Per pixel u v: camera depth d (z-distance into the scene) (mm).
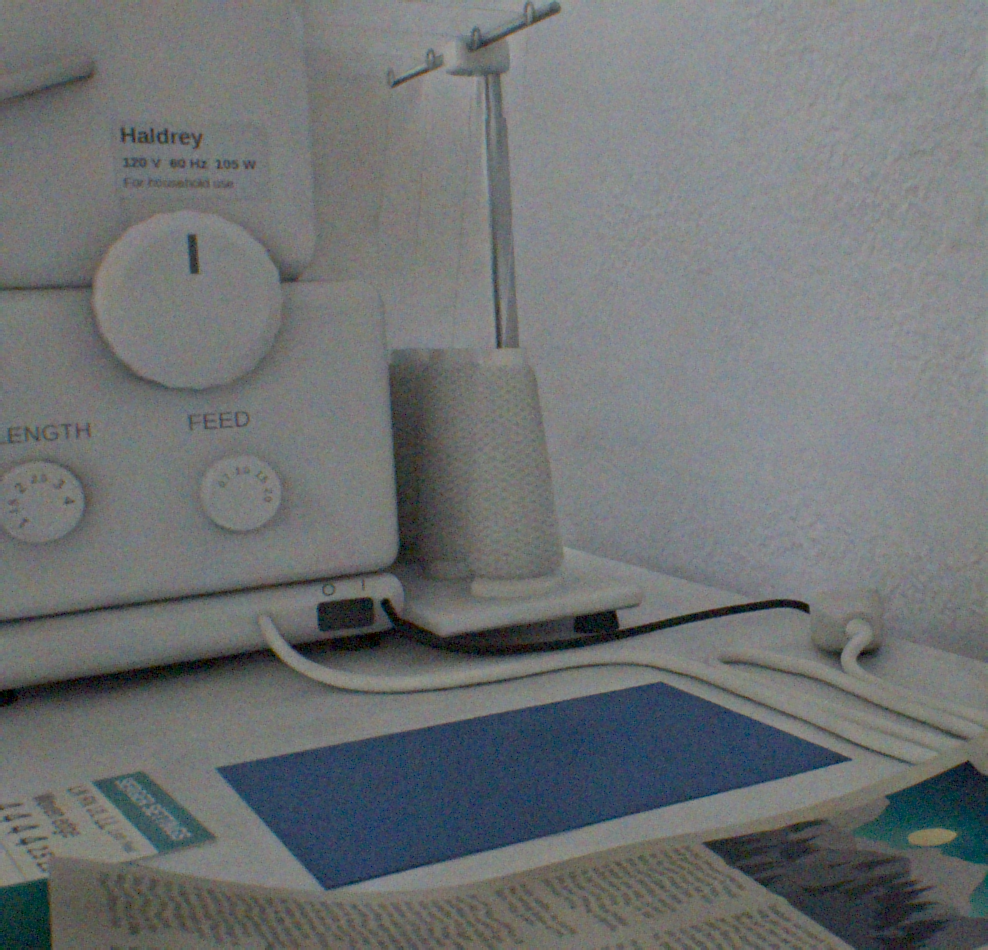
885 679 575
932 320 674
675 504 896
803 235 756
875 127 698
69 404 584
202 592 620
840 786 449
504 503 665
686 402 874
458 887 378
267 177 620
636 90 895
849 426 736
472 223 1136
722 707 541
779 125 766
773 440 797
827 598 620
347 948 322
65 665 589
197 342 585
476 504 670
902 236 687
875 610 610
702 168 836
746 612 692
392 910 356
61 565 585
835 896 361
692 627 683
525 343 1069
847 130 717
